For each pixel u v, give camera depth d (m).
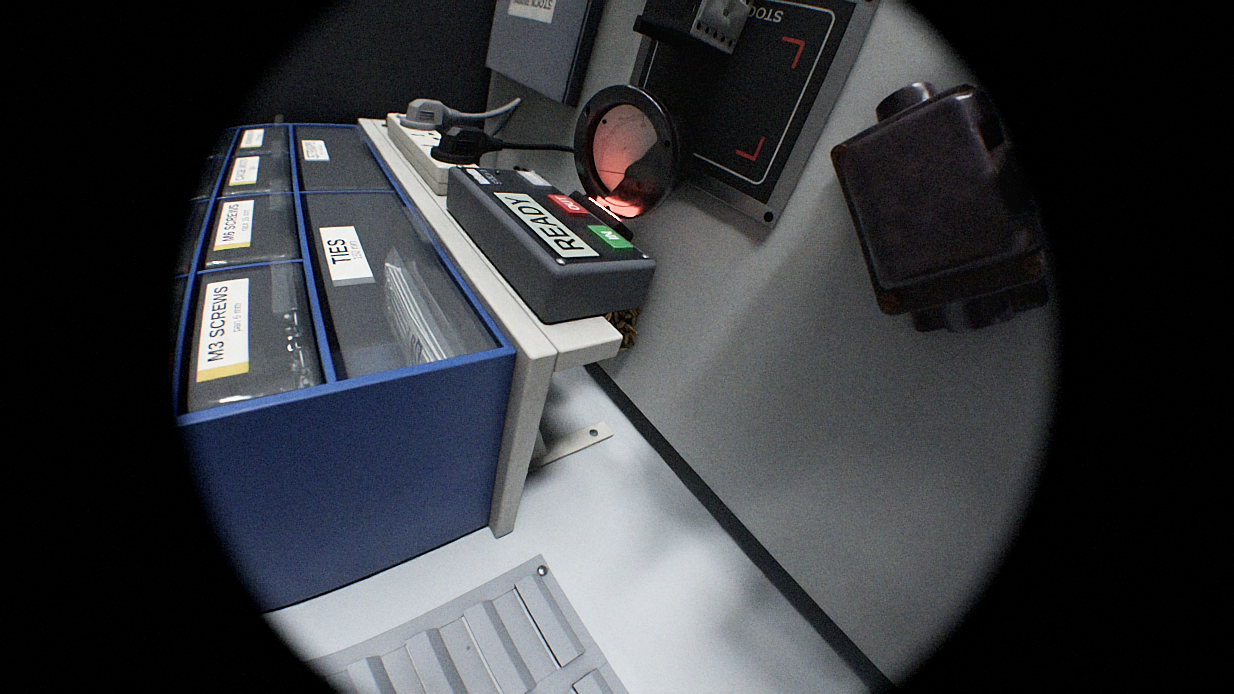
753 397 0.296
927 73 0.172
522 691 0.206
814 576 0.278
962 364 0.189
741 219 0.277
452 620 0.232
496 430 0.222
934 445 0.206
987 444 0.184
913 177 0.128
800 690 0.249
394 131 0.383
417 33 0.444
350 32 0.397
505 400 0.210
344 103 0.445
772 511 0.299
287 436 0.140
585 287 0.205
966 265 0.122
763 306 0.276
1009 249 0.110
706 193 0.295
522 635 0.237
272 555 0.169
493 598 0.250
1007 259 0.131
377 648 0.204
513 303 0.215
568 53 0.360
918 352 0.206
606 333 0.217
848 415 0.243
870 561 0.243
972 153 0.112
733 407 0.312
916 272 0.134
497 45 0.460
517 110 0.478
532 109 0.452
